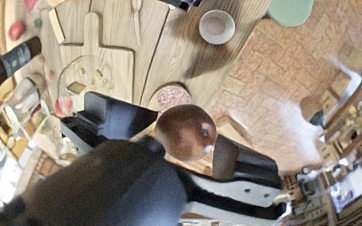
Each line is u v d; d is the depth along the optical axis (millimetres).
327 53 901
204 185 65
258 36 935
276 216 54
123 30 283
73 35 274
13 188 1593
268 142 1867
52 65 325
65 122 94
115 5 240
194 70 355
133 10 247
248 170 65
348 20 566
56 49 292
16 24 162
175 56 331
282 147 1989
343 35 707
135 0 236
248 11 247
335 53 872
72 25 255
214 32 284
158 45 312
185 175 67
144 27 282
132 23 273
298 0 385
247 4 237
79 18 246
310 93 1254
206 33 282
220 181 64
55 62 319
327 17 661
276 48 979
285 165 2524
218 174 94
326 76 1079
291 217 3364
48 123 528
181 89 365
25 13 177
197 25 279
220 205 67
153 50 321
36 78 317
